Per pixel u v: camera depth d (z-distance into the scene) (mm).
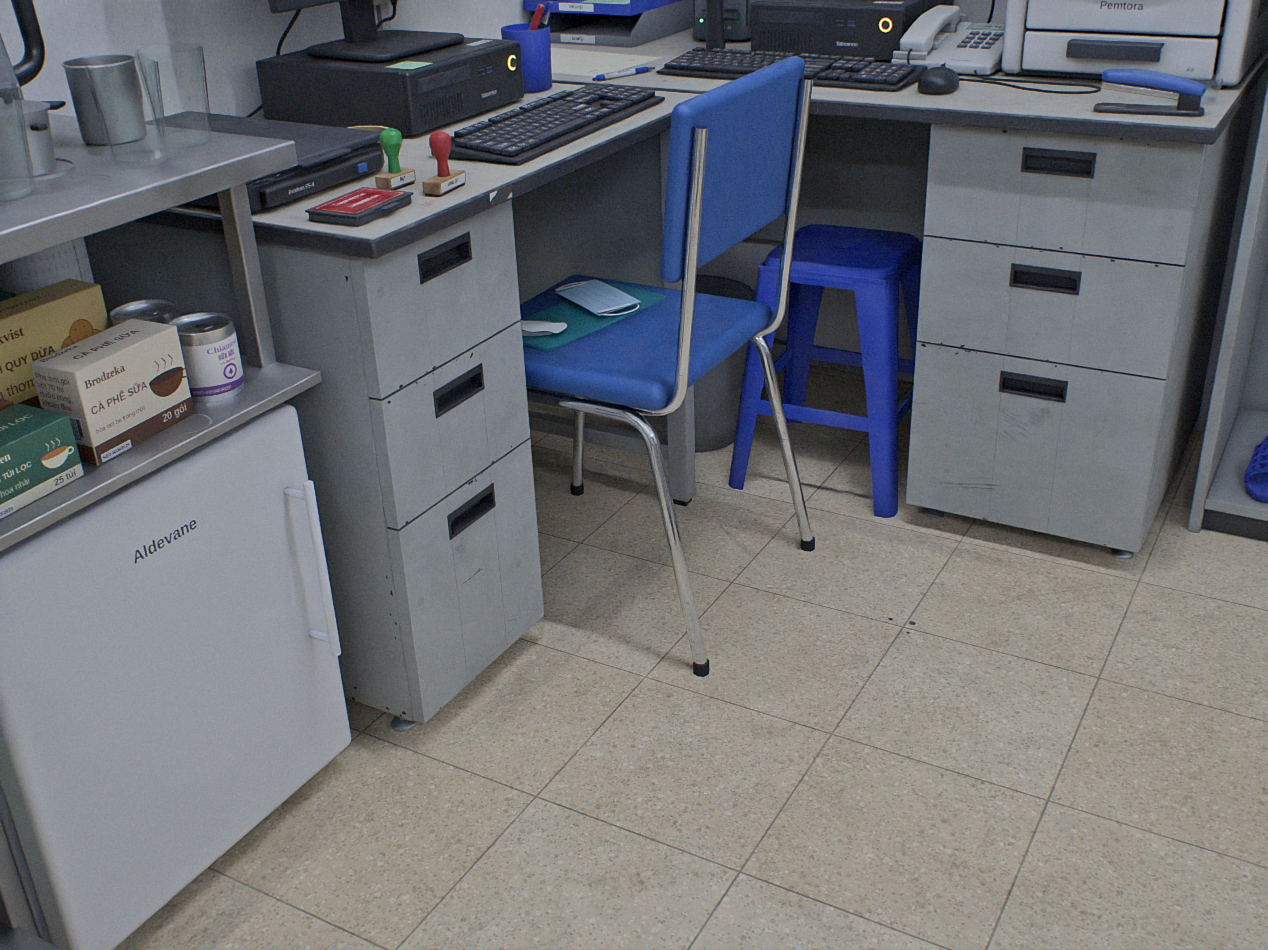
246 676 1581
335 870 1641
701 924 1541
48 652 1320
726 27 2563
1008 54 2149
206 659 1517
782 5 2361
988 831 1662
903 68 2150
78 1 1786
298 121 2005
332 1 1880
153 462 1369
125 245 1711
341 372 1609
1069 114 1909
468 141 1790
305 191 1621
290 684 1655
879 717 1874
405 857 1657
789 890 1584
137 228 1685
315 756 1728
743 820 1695
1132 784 1731
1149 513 2173
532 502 1955
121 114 1432
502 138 1807
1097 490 2147
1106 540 2176
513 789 1764
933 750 1806
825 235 2431
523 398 1877
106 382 1345
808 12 2342
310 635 1666
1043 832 1657
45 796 1353
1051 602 2123
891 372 2302
